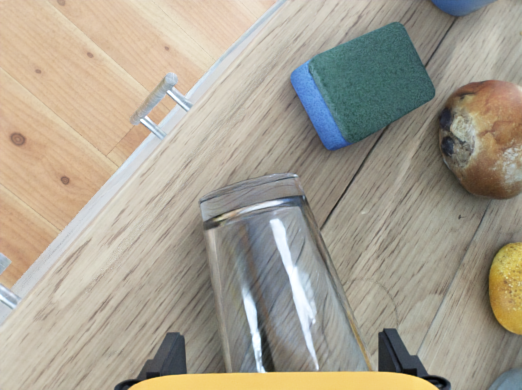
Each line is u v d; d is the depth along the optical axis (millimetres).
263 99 356
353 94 351
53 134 1135
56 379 271
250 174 342
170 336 222
